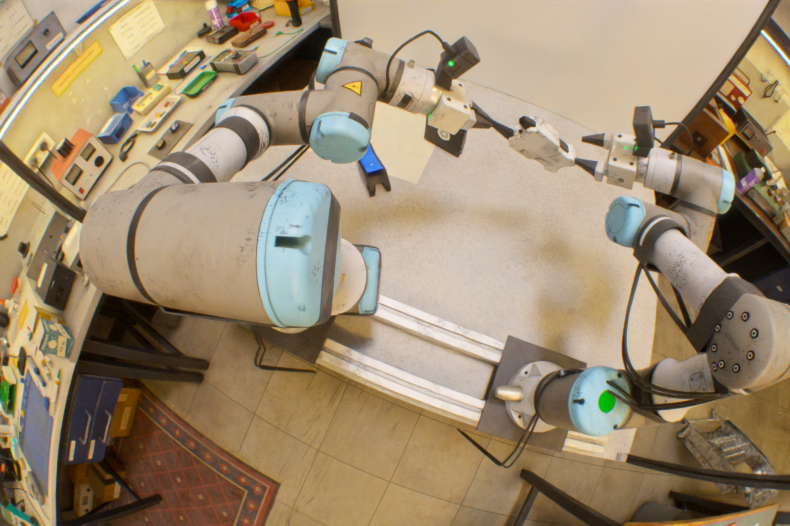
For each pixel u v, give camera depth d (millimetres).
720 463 645
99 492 700
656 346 1252
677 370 259
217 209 116
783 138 626
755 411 1019
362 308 360
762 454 562
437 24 691
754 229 991
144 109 727
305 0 955
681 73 460
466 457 1089
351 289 311
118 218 115
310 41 1682
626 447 468
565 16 519
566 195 690
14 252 468
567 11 503
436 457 1089
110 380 614
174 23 810
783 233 613
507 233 645
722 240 1294
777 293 838
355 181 685
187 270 114
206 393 1140
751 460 607
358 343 554
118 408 930
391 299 545
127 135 717
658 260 250
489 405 473
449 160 714
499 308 584
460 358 547
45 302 412
